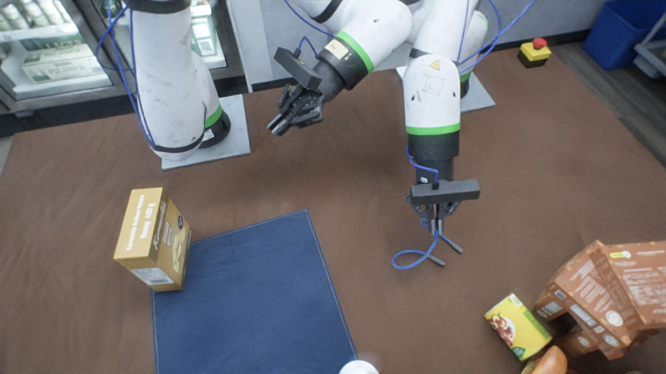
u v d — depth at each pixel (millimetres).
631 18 2527
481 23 961
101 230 904
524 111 1129
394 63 2523
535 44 1201
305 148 1050
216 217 923
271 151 1044
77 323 777
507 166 1009
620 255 606
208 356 738
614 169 1000
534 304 794
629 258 603
